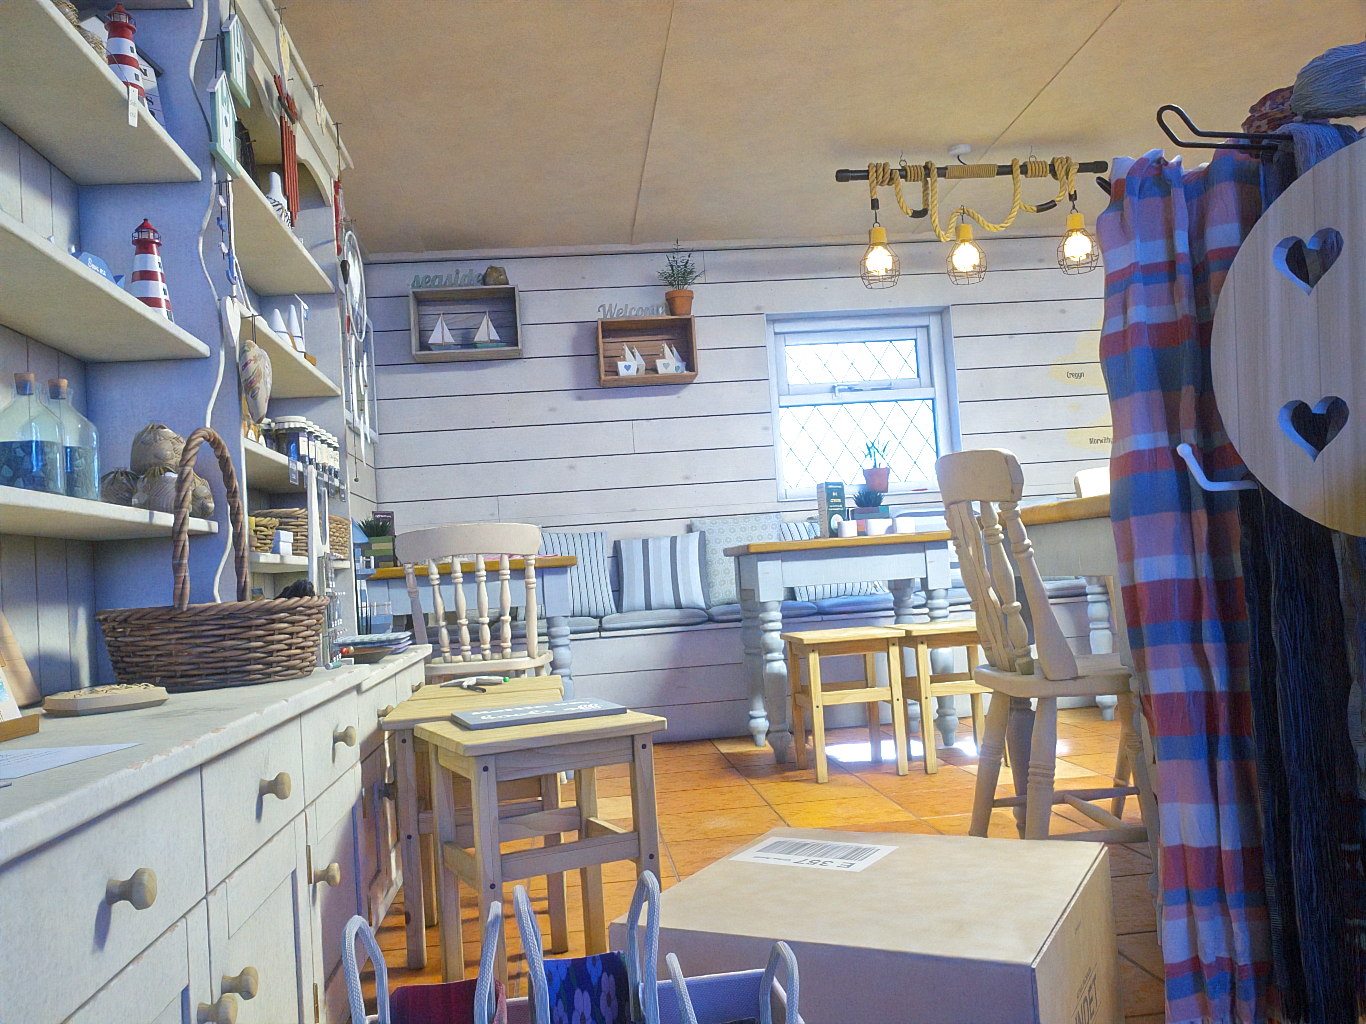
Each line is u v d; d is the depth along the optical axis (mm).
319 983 1532
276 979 1348
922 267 5316
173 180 1926
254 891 1256
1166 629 1078
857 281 5281
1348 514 892
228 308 1914
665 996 1142
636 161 4217
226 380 2064
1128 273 1107
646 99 3710
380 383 5034
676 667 4627
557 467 5091
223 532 1911
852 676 4697
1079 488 2751
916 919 1326
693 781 3721
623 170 4294
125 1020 885
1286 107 1094
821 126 4024
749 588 4187
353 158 4007
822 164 4378
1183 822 1066
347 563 3040
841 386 5412
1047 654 1999
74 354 1832
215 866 1127
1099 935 1485
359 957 1813
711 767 3960
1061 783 3291
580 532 5083
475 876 1751
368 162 4051
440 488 5033
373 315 5049
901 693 3588
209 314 1930
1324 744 972
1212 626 1056
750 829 2985
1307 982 959
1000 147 4319
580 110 3756
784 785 3547
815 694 3551
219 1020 1043
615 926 1392
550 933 2222
